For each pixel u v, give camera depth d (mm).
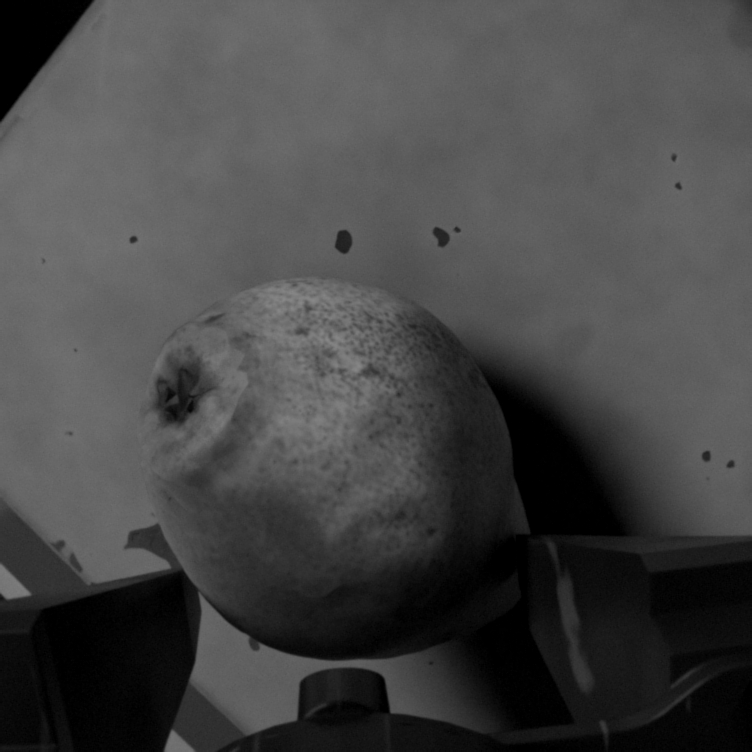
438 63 240
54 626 161
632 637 164
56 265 272
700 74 228
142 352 273
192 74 252
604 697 180
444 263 251
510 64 237
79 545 291
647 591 154
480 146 243
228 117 253
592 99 235
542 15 232
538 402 254
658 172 236
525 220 245
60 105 261
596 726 144
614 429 252
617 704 174
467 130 242
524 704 275
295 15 244
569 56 233
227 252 261
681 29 227
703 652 143
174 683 208
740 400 244
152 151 259
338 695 131
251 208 257
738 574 152
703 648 143
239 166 256
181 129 256
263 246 259
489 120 241
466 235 248
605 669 178
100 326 274
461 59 239
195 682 294
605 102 234
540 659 270
